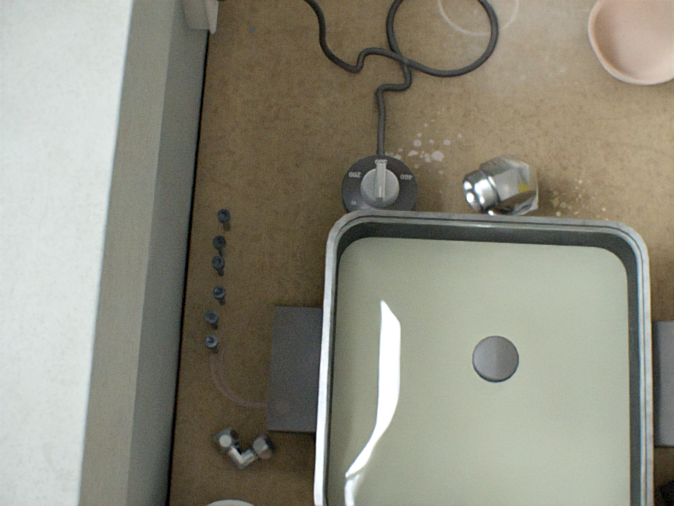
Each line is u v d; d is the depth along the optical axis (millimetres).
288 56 1357
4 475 818
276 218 1299
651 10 1338
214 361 1252
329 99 1340
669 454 1214
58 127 897
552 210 1297
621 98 1336
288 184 1310
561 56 1353
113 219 898
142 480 1068
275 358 1161
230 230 1295
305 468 1217
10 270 864
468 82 1344
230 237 1293
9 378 839
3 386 838
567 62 1350
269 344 1257
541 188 1305
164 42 1086
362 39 1362
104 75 910
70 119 899
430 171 1312
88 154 890
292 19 1371
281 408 1146
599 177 1308
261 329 1262
